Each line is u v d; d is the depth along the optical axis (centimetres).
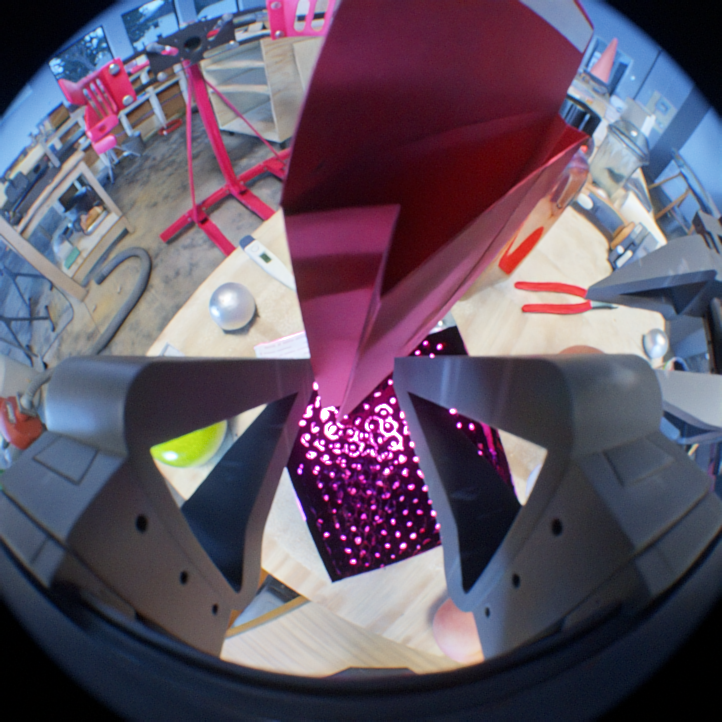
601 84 109.2
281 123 141.6
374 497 21.1
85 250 119.6
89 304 129.7
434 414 7.4
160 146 181.1
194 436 17.1
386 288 8.5
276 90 115.2
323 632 26.3
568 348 21.0
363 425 22.6
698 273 5.3
